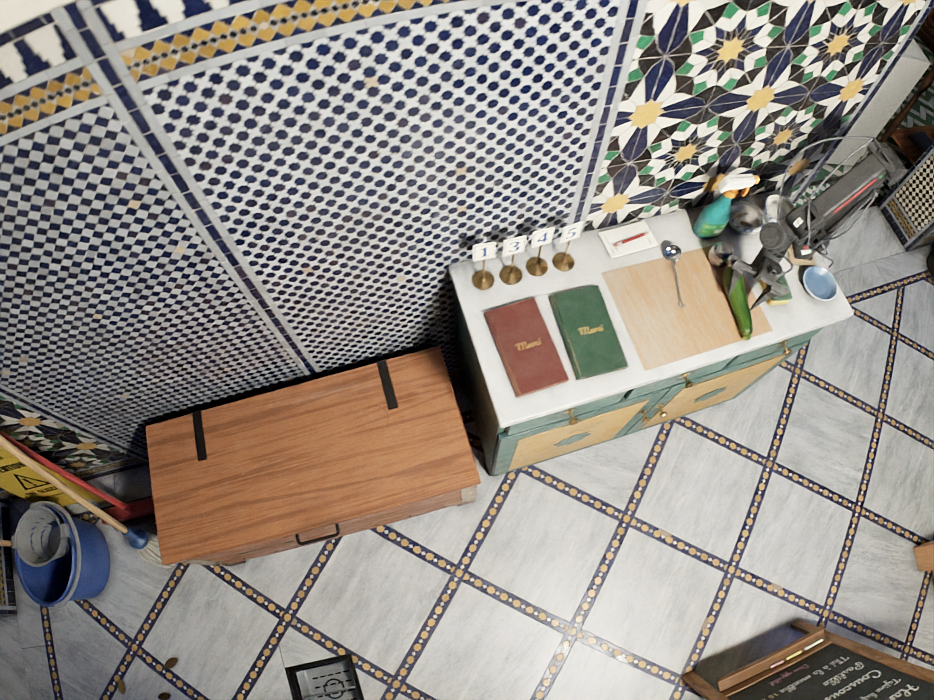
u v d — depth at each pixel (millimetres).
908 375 2162
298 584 1864
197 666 1736
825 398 2125
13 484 1652
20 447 1322
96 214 854
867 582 1825
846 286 2337
